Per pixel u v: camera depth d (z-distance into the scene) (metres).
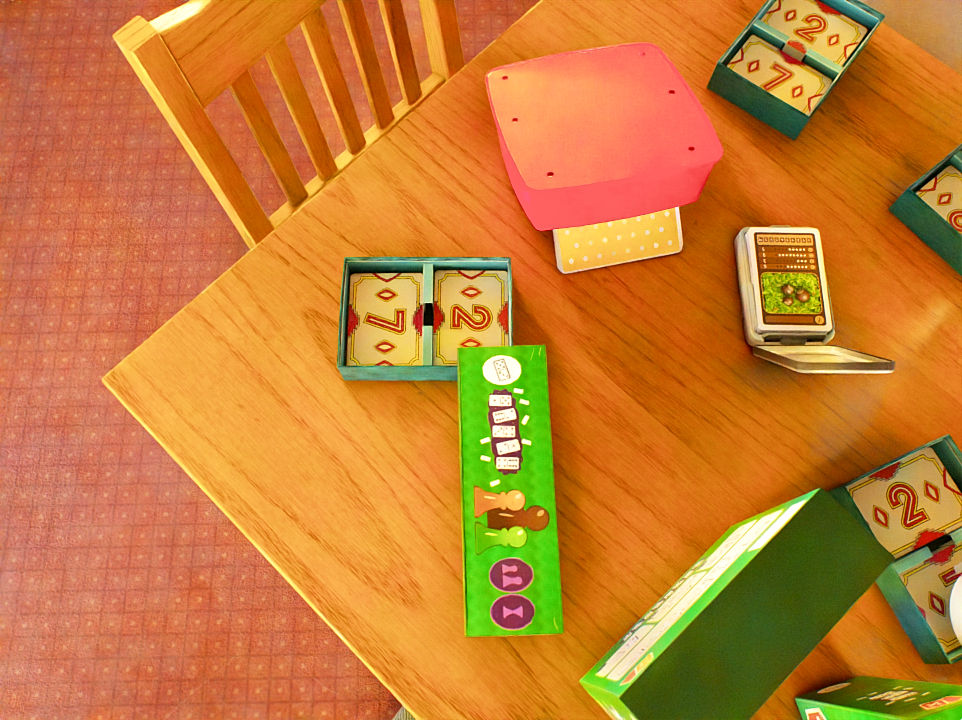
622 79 0.745
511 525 0.484
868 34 0.802
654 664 0.458
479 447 0.499
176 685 1.310
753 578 0.473
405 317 0.701
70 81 1.685
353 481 0.672
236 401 0.694
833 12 0.804
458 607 0.640
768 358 0.654
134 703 1.302
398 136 0.779
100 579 1.364
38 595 1.355
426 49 1.711
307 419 0.689
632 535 0.657
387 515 0.663
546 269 0.734
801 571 0.475
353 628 0.635
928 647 0.610
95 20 1.735
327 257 0.738
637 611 0.639
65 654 1.326
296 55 1.706
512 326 0.676
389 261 0.701
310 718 1.295
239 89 0.811
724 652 0.460
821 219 0.749
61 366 1.484
